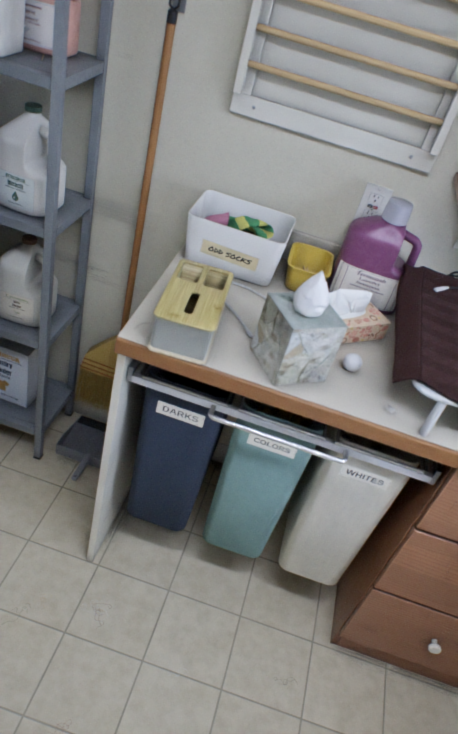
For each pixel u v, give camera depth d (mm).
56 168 1489
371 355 1489
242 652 1782
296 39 1418
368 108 1502
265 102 1538
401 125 1506
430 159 1524
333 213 1682
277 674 1755
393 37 1403
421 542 1492
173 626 1795
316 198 1669
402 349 1334
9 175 1572
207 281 1467
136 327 1362
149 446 1600
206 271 1429
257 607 1902
